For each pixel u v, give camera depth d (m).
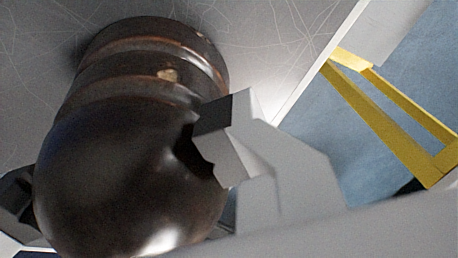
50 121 0.131
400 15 0.875
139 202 0.057
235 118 0.056
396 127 0.513
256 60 0.130
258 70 0.133
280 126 1.416
